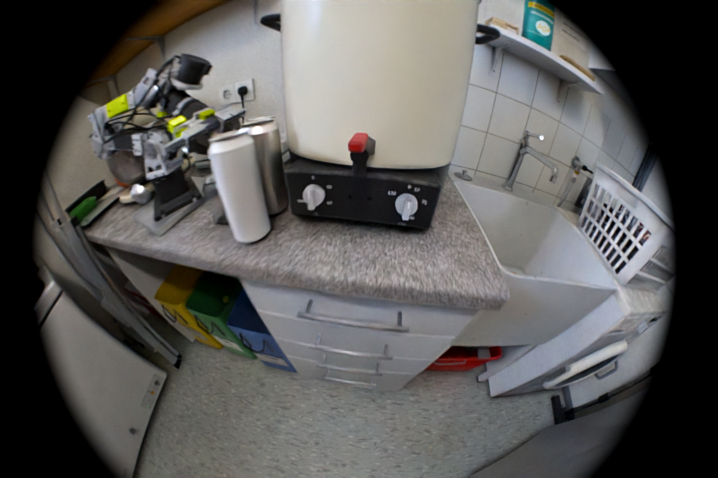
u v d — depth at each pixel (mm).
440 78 190
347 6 125
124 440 358
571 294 314
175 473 433
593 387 529
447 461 622
